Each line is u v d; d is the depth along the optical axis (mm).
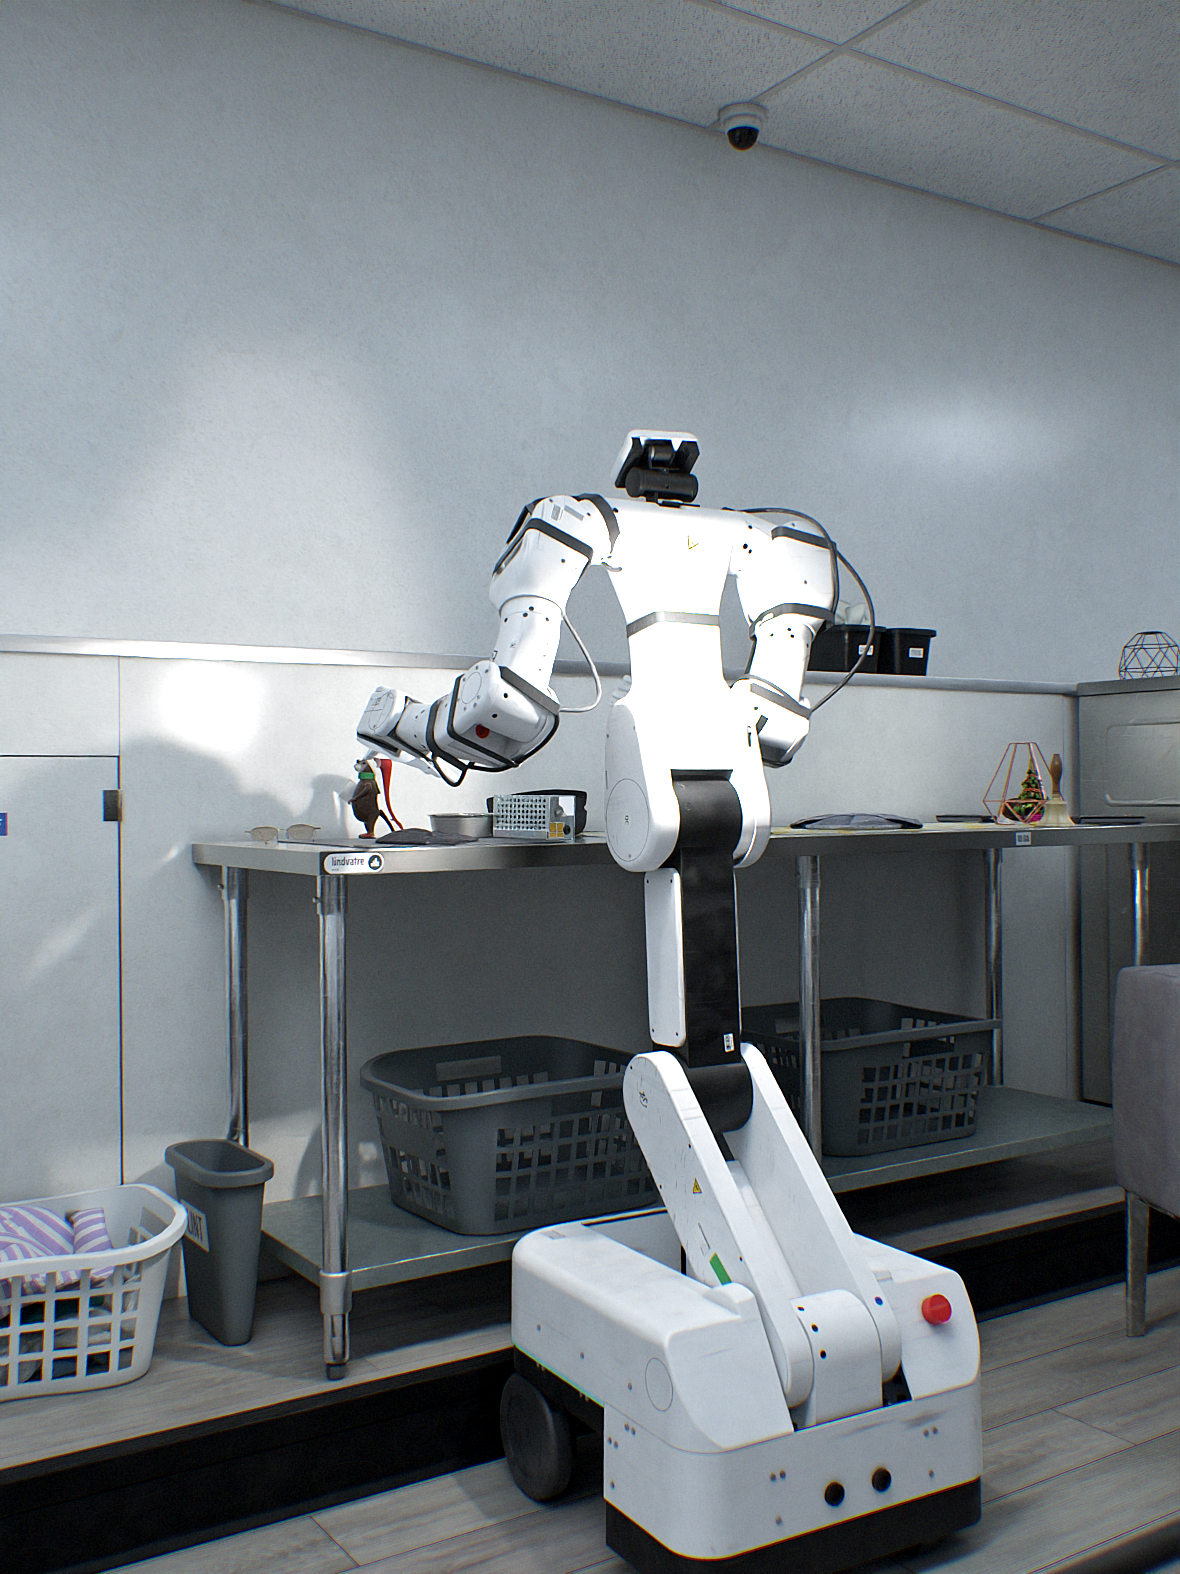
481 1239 2591
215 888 2861
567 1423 2276
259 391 3283
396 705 2367
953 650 4432
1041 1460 2441
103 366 3102
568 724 3293
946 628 4417
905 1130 3368
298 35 3339
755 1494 1947
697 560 2381
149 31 3159
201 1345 2570
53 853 2701
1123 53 3547
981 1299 3092
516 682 2155
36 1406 2319
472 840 2601
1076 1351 2910
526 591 2191
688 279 3917
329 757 2989
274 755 2927
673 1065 2283
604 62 3568
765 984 3586
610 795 2360
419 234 3496
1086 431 4761
